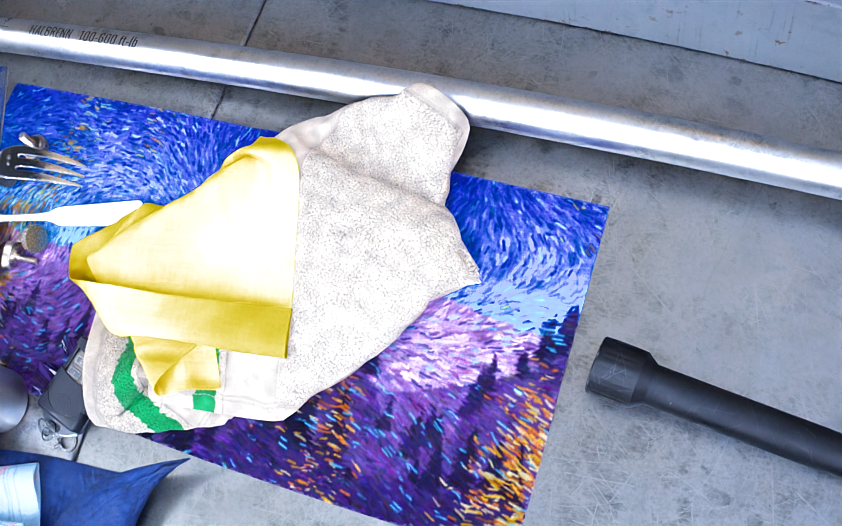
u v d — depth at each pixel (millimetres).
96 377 592
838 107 586
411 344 583
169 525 571
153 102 683
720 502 518
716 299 559
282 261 581
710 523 515
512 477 544
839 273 550
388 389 576
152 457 589
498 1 642
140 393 593
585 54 632
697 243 573
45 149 658
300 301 569
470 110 592
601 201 594
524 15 648
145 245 601
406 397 572
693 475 527
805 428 499
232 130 660
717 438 531
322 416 577
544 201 600
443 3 667
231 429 585
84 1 734
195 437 587
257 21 692
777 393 533
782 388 533
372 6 677
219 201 593
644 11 597
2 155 655
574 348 565
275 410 575
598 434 545
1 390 589
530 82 632
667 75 616
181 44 652
